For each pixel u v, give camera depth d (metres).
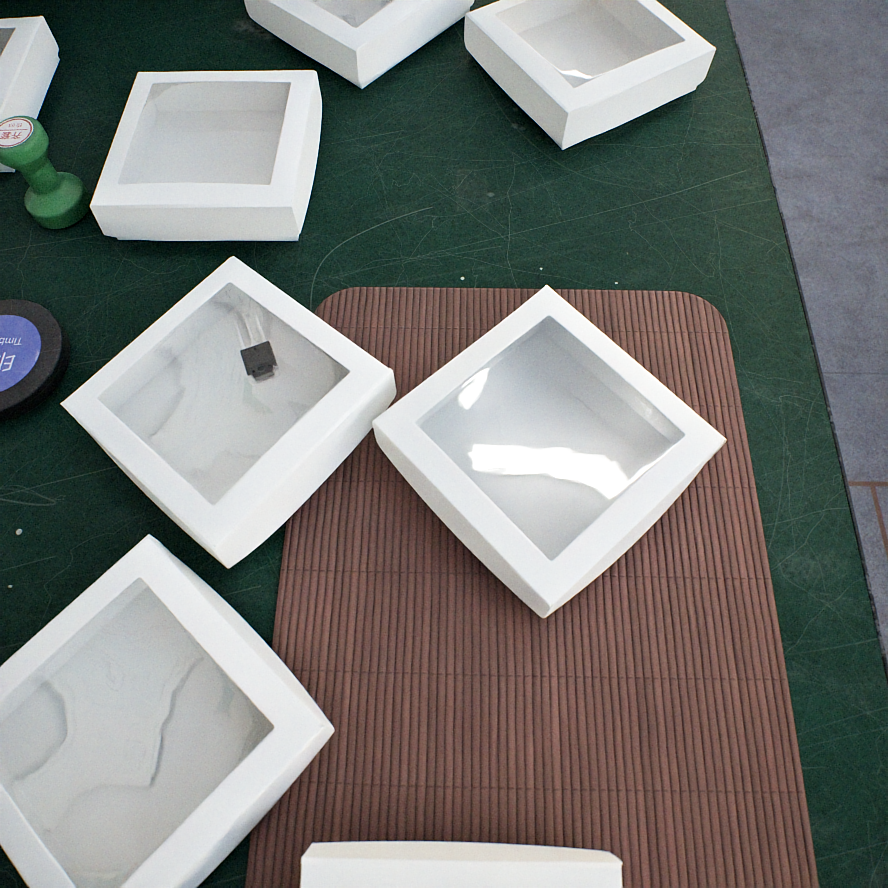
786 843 0.289
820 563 0.342
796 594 0.336
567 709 0.314
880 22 1.736
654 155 0.459
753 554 0.342
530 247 0.428
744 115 0.474
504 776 0.302
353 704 0.316
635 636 0.327
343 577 0.341
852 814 0.295
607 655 0.323
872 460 1.228
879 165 1.525
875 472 1.218
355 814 0.297
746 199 0.442
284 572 0.342
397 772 0.304
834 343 1.331
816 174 1.515
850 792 0.299
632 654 0.323
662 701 0.314
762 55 1.683
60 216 0.430
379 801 0.299
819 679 0.319
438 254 0.427
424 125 0.474
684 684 0.317
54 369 0.379
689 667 0.320
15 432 0.380
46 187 0.420
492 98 0.484
